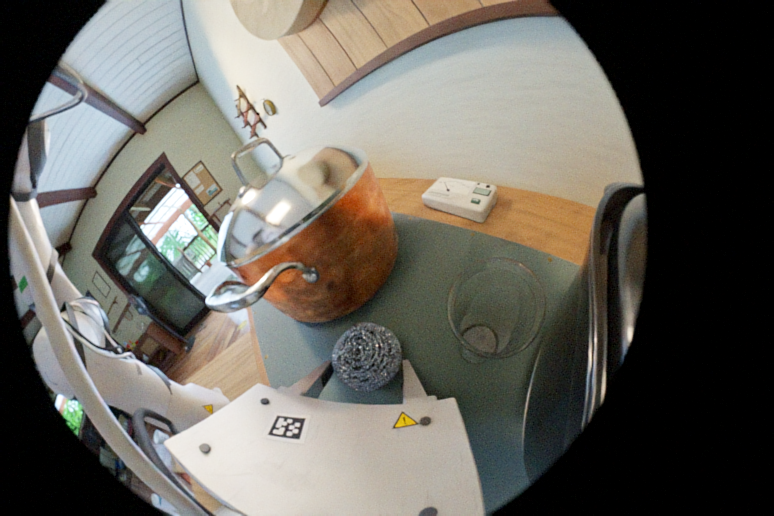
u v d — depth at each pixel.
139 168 1.357
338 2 0.150
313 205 0.145
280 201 0.151
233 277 2.774
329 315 0.209
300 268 0.150
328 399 0.153
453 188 0.269
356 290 0.196
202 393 0.219
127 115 0.788
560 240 0.100
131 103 0.753
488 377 0.085
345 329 0.223
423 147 0.344
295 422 0.060
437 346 0.142
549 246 0.112
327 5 0.166
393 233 0.231
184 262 4.173
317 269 0.168
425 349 0.148
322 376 0.135
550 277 0.092
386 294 0.232
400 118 0.333
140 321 1.648
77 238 0.835
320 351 0.213
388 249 0.214
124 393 0.070
